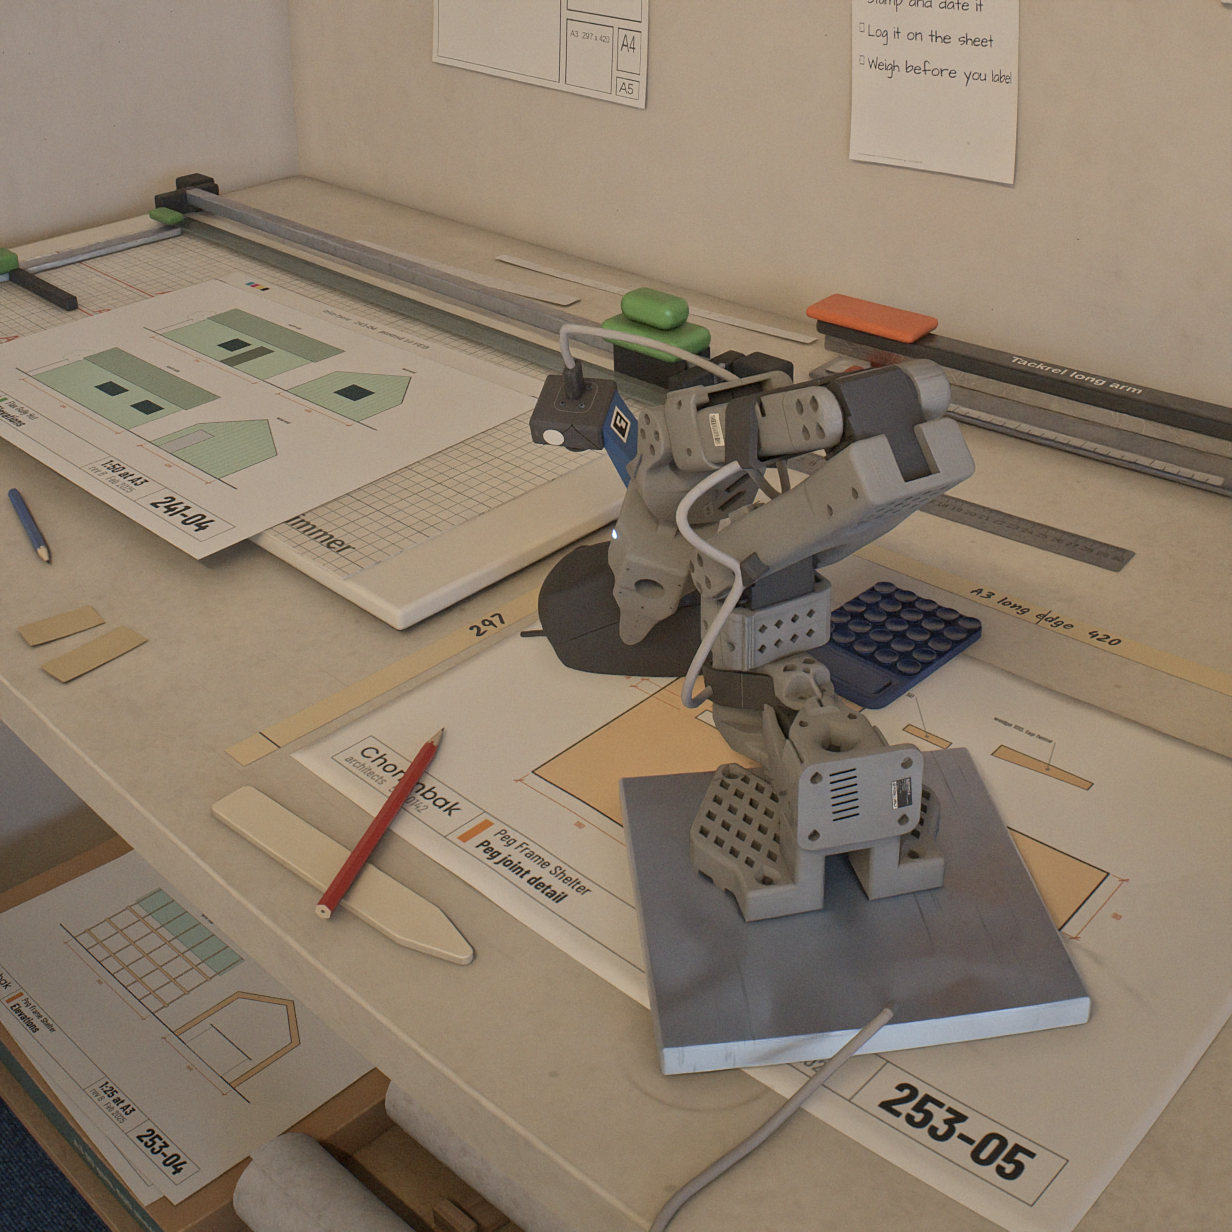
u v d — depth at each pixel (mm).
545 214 1490
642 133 1378
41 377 1129
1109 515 927
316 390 1103
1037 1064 511
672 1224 451
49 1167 1357
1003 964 546
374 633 821
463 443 1013
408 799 680
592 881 624
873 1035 518
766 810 626
